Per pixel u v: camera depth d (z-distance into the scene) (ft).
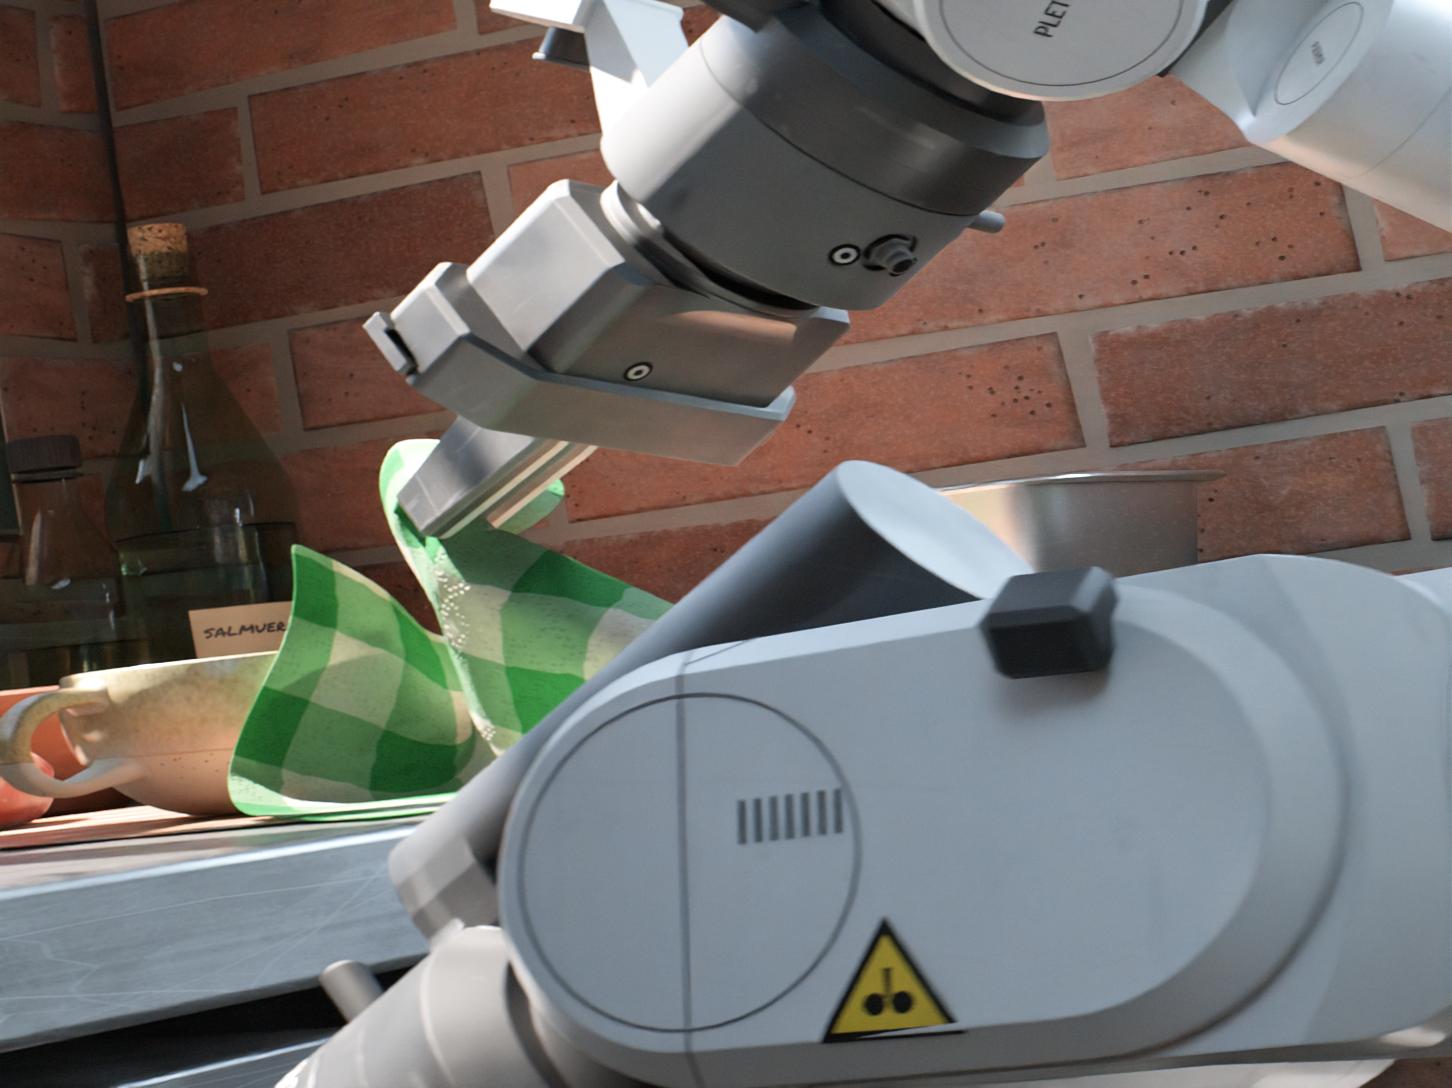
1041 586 1.207
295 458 5.040
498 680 3.004
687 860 1.269
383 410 4.989
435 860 1.506
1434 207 2.893
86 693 3.031
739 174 2.750
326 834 2.430
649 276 2.799
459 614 3.006
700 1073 1.250
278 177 5.058
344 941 2.399
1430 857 1.166
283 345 5.061
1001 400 4.662
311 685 3.052
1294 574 1.213
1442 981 1.165
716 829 1.267
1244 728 1.170
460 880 1.492
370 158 5.004
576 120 4.888
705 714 1.285
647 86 2.945
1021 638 1.188
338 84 5.026
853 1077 1.224
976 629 1.236
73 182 5.066
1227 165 4.568
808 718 1.261
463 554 3.014
